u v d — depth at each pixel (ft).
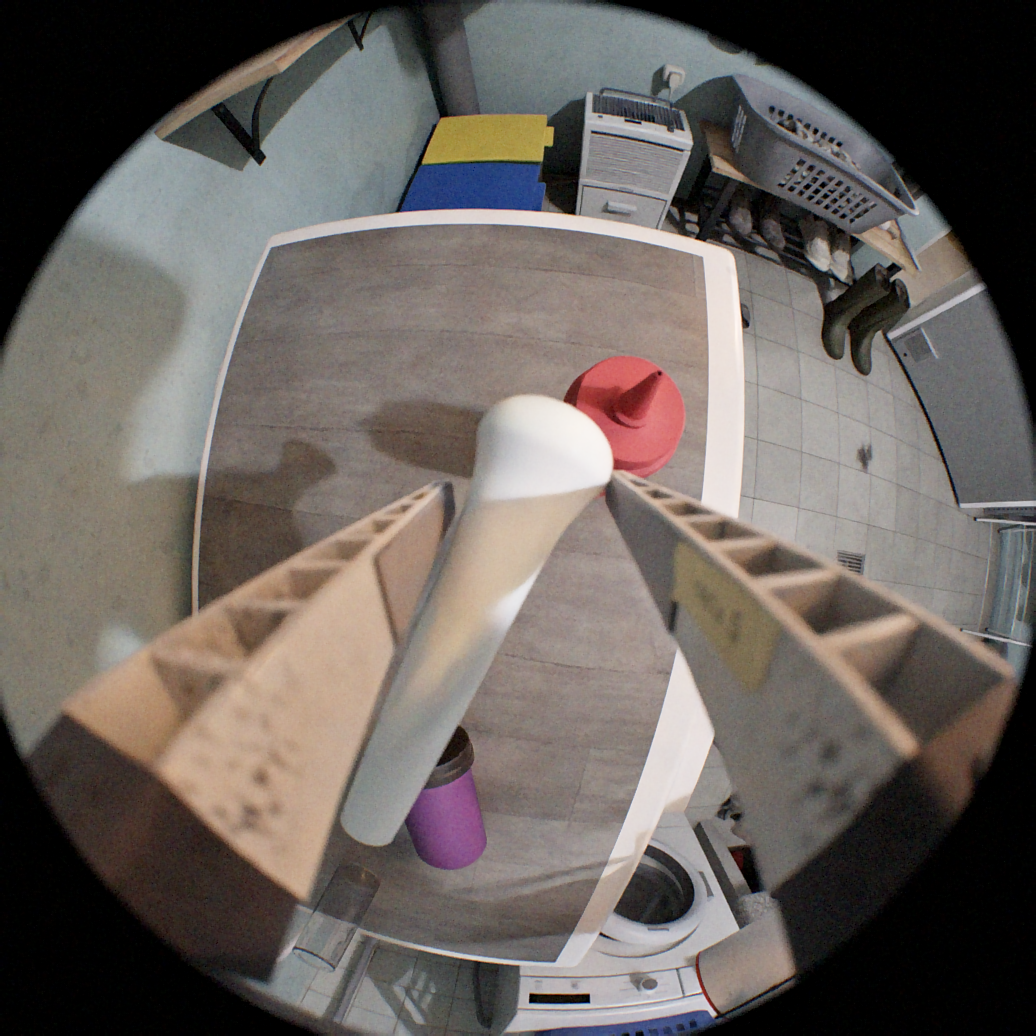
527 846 1.054
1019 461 1.648
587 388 0.464
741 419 0.992
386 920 1.112
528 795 1.049
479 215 1.030
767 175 1.914
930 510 3.371
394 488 1.060
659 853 2.764
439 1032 1.394
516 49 1.657
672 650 1.011
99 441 0.844
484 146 2.382
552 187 3.716
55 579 0.683
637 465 0.468
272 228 1.401
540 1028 1.091
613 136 2.306
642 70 1.687
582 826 1.038
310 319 1.074
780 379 3.575
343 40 0.823
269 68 0.374
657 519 0.202
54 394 0.584
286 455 1.085
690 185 3.289
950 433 2.909
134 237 0.657
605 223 1.001
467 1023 1.578
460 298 1.037
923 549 3.398
